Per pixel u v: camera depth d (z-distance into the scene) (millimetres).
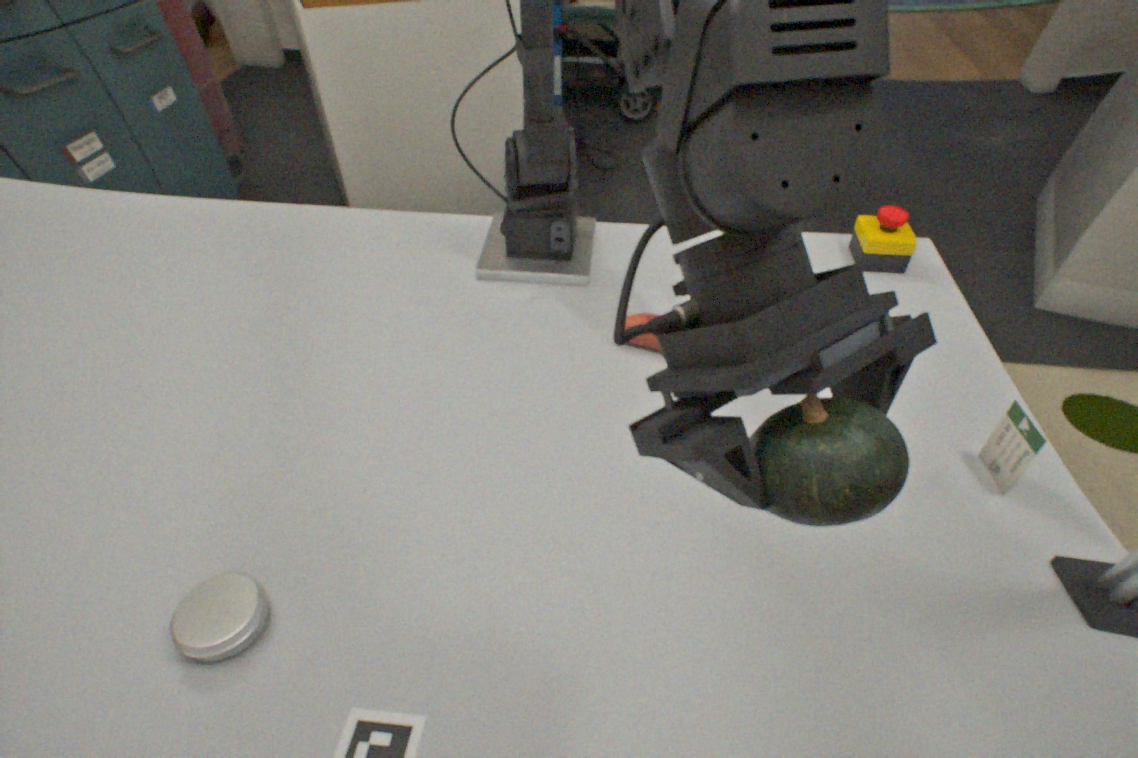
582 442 729
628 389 791
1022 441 663
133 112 1881
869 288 950
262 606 567
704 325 310
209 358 817
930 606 601
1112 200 1875
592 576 613
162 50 1983
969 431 754
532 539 640
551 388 790
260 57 3464
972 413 775
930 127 3109
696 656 562
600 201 2566
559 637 571
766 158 225
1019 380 1865
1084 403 1809
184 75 2066
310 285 929
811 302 290
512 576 611
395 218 1063
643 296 927
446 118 2027
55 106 1679
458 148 841
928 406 782
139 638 569
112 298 897
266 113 3077
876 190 2665
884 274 976
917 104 3305
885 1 220
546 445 725
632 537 643
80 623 581
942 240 2401
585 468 703
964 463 721
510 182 886
